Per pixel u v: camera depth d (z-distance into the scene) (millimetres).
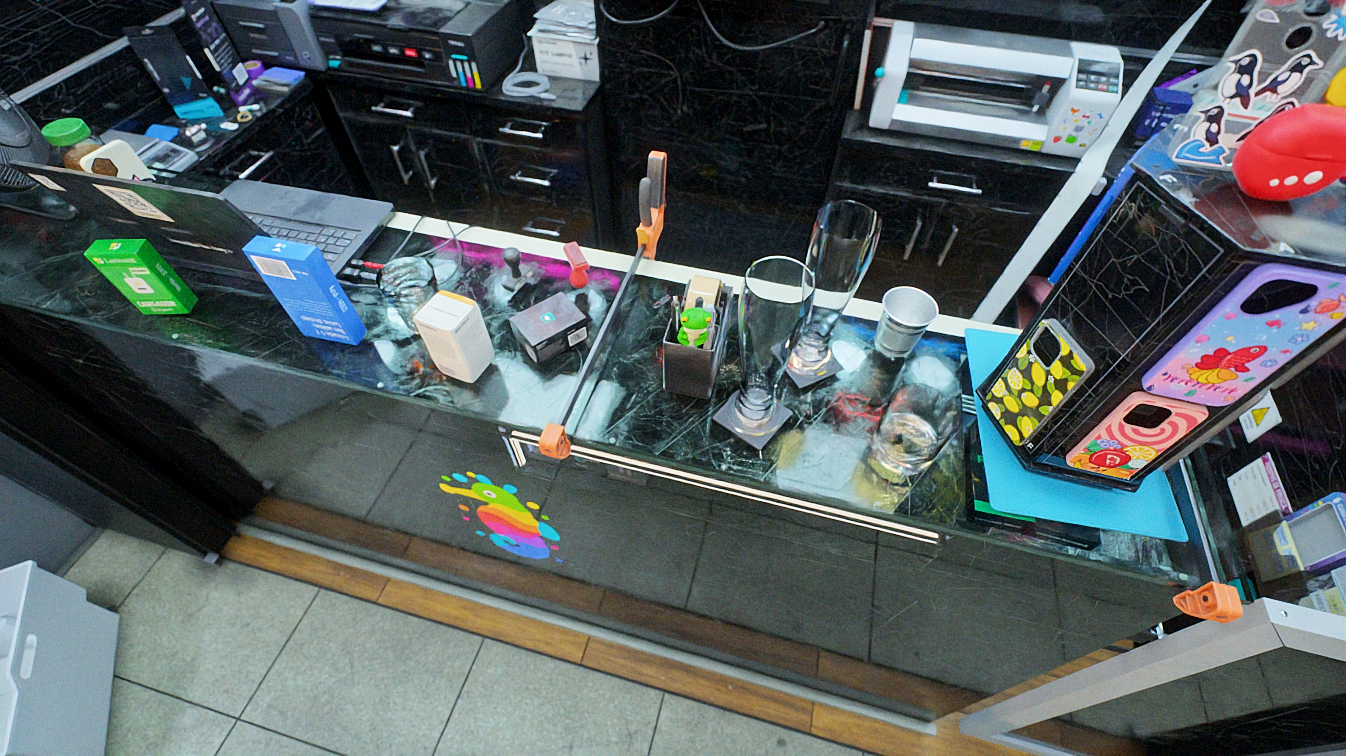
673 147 1724
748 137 1640
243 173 1522
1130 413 625
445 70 1567
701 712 1481
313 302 823
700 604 1228
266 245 772
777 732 1456
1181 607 677
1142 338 558
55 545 1660
